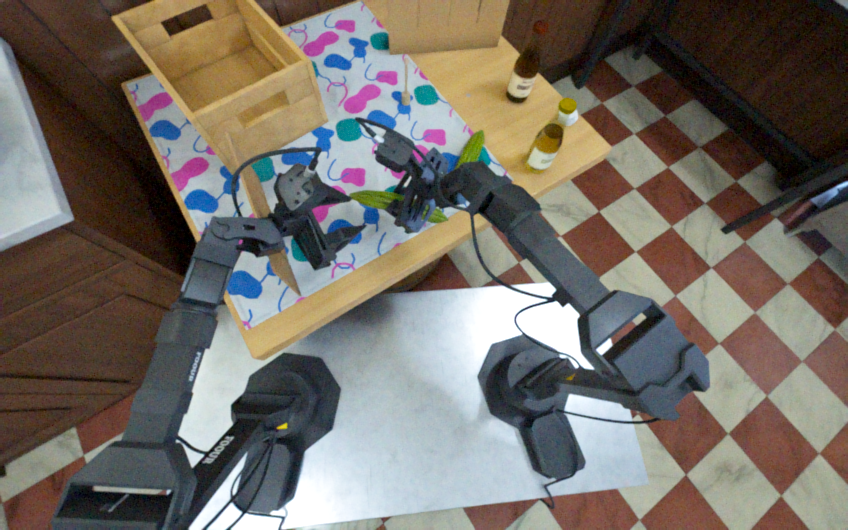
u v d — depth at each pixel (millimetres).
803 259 1595
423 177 509
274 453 651
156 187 986
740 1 1571
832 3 1015
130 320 841
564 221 1593
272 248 451
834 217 1428
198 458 687
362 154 740
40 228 508
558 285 406
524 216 423
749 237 1621
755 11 1547
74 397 977
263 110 753
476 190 454
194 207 673
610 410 765
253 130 655
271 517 639
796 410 1352
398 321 807
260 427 542
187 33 719
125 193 774
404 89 763
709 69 1747
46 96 686
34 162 531
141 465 312
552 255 415
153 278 762
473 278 1469
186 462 334
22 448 1047
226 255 385
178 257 851
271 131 683
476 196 449
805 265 1585
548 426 695
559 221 1592
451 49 864
